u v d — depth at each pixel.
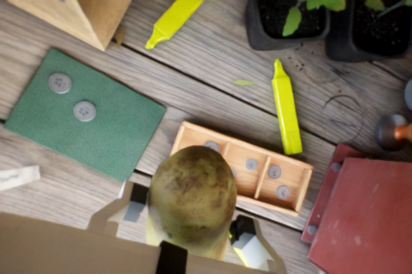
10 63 0.322
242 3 0.384
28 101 0.324
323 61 0.415
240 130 0.387
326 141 0.420
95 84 0.340
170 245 0.135
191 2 0.357
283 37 0.326
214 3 0.375
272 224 0.403
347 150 0.423
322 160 0.418
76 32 0.321
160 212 0.154
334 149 0.422
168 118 0.365
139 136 0.353
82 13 0.249
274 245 0.404
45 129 0.328
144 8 0.355
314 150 0.414
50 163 0.335
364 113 0.433
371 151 0.438
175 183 0.150
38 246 0.106
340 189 0.402
